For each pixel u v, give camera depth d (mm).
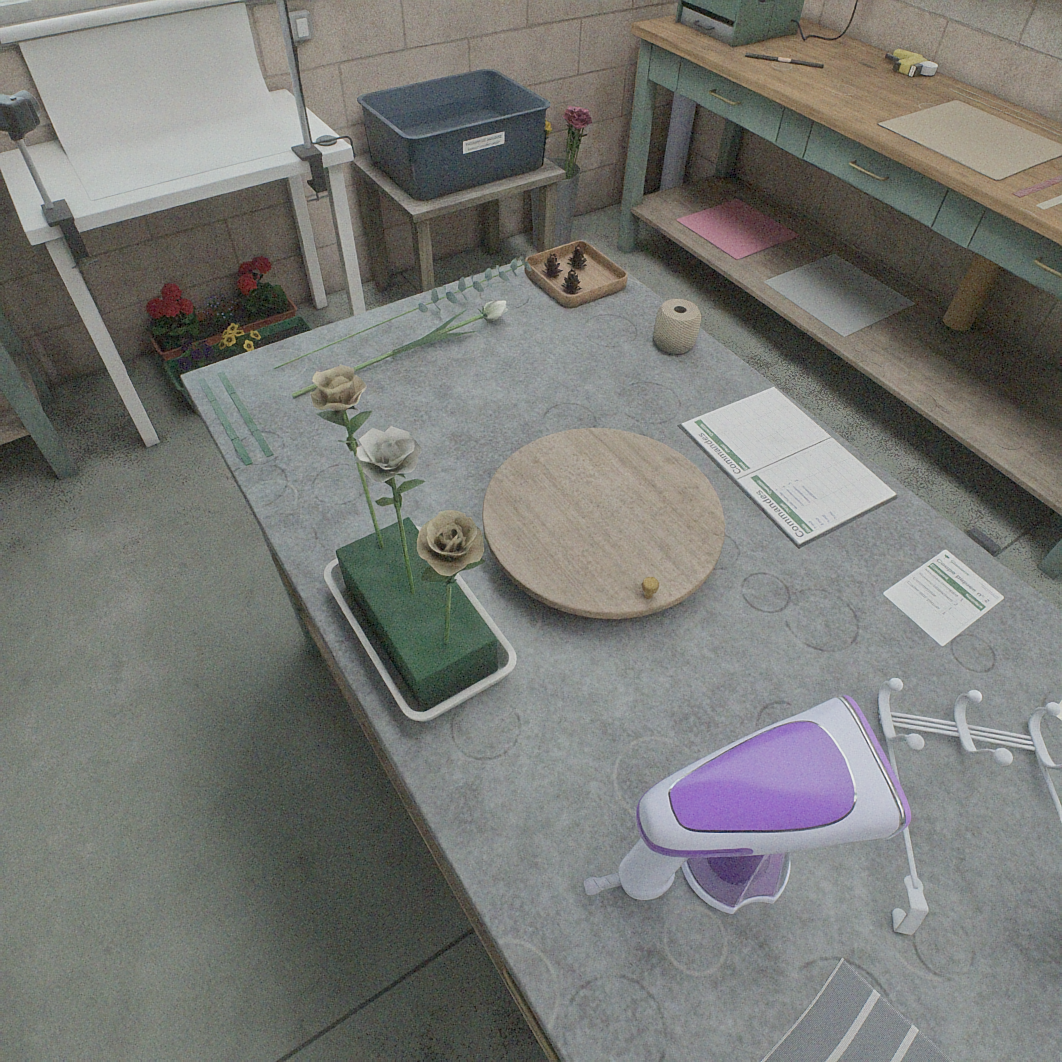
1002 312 2621
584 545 1031
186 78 2220
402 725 910
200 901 1584
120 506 2291
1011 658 992
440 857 1454
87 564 2146
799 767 626
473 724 913
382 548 977
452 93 2688
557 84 2990
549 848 822
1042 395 2424
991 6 2233
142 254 2524
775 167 3182
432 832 831
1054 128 2174
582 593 979
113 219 1915
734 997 732
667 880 757
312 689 1916
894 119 2150
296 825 1696
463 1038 1441
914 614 1033
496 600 1031
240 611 2060
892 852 827
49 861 1623
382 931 1561
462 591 938
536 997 729
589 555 1020
